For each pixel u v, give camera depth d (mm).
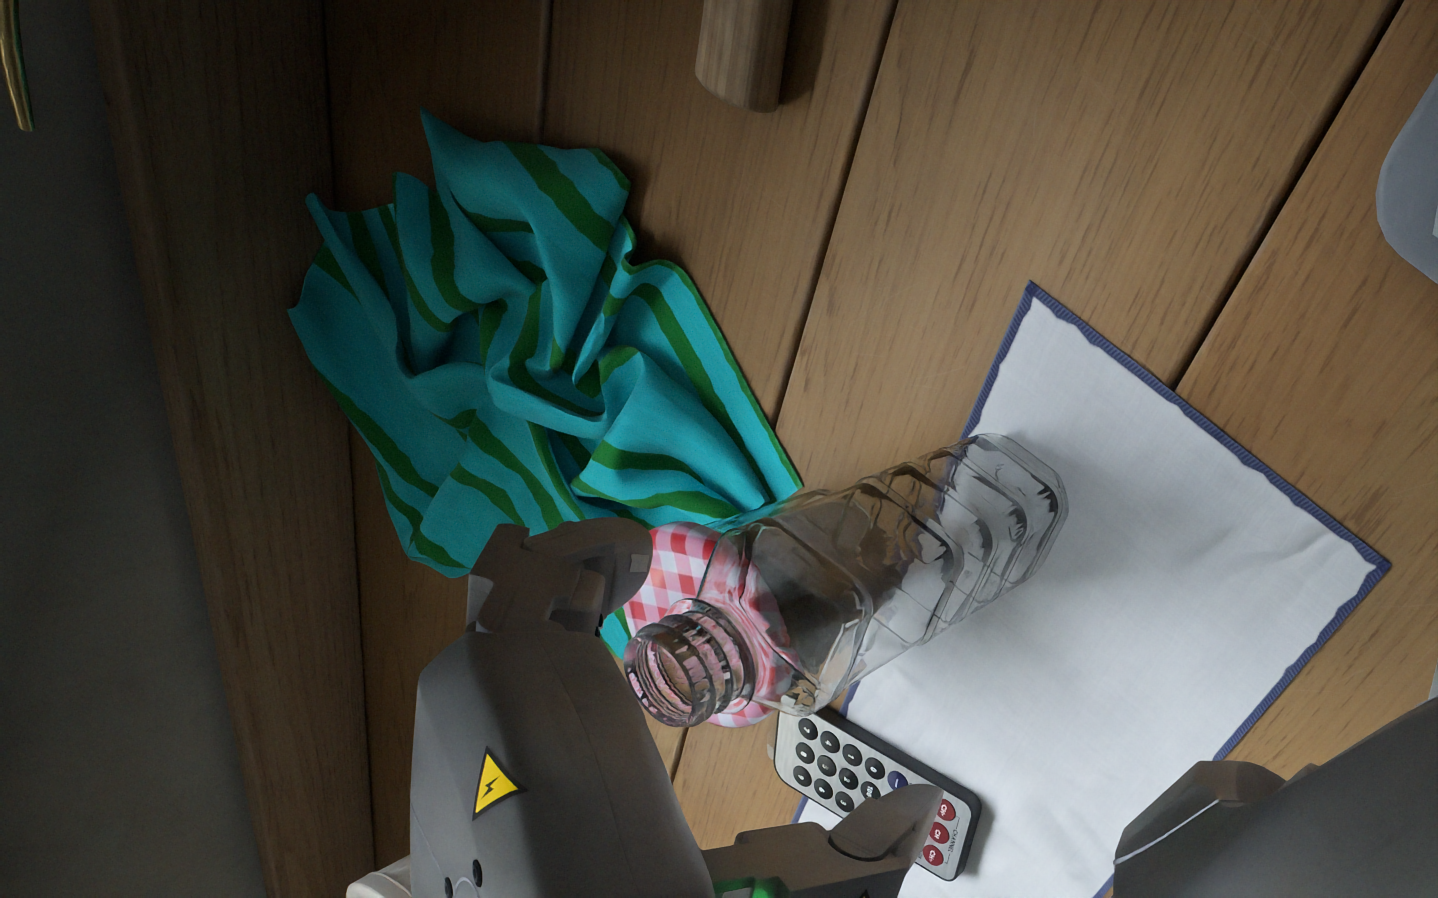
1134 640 416
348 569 685
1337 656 376
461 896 197
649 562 290
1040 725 463
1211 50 298
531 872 179
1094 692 439
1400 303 307
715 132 393
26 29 401
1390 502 339
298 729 749
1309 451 343
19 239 449
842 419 432
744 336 435
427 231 472
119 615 608
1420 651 359
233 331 520
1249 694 402
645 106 402
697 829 647
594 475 473
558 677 201
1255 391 342
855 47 349
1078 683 441
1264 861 121
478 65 432
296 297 534
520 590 226
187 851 784
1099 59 314
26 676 588
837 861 235
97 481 546
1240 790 139
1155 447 369
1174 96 309
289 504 615
